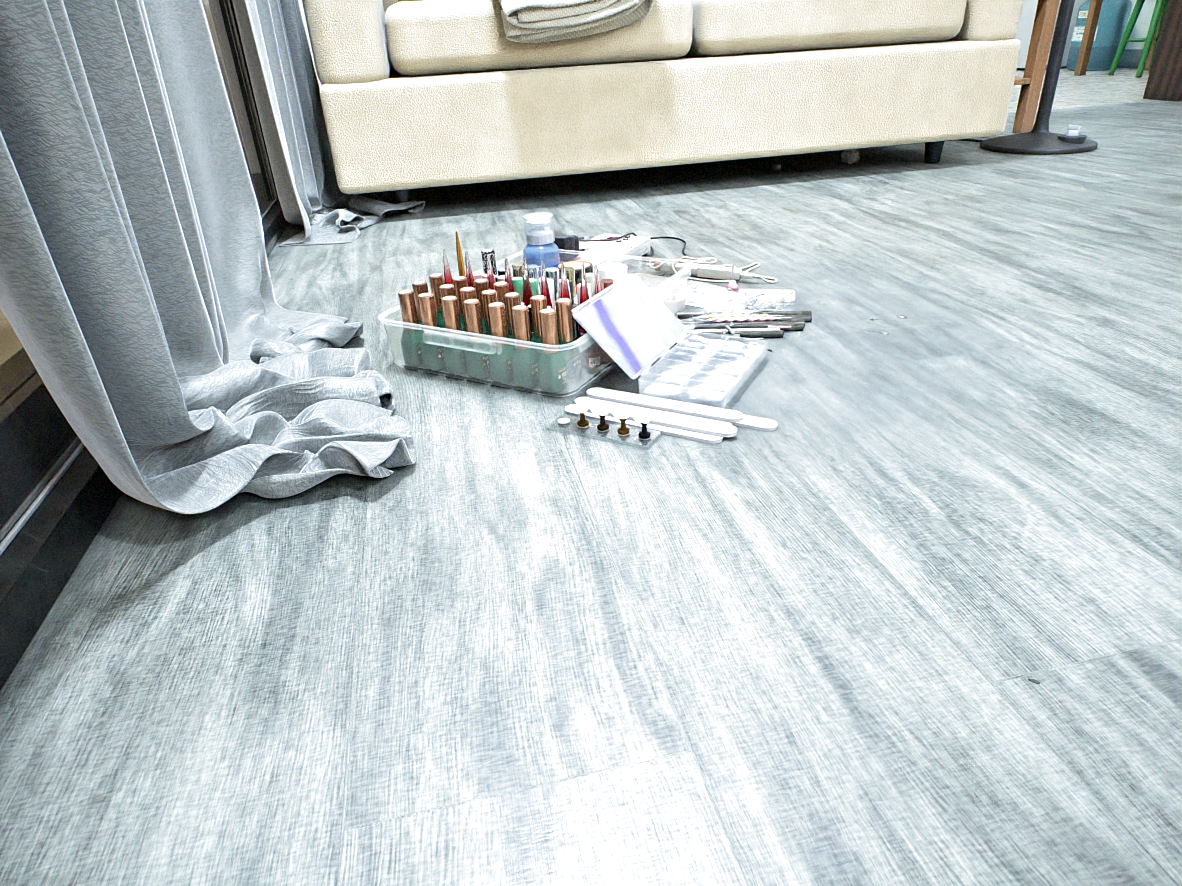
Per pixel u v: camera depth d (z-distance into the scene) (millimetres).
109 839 397
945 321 995
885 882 357
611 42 1652
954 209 1554
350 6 1516
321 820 400
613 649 500
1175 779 396
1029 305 1034
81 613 561
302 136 1676
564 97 1675
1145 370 834
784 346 945
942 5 1770
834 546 585
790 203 1686
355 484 705
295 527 647
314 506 675
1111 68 4155
